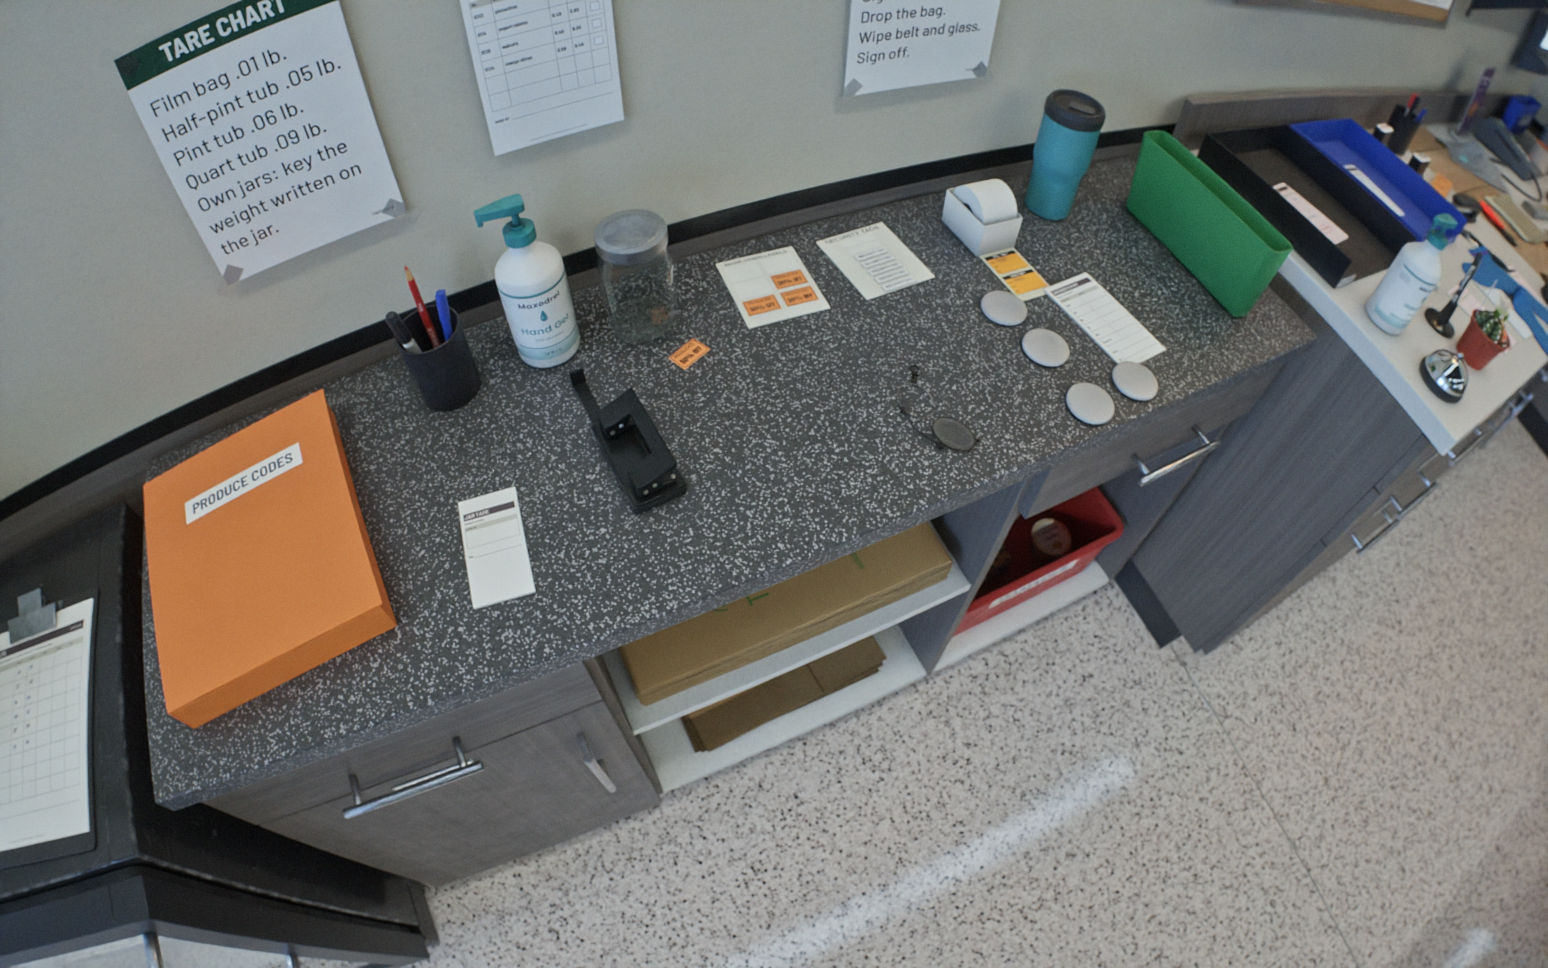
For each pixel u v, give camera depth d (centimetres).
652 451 73.4
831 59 80.6
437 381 76.9
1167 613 157.4
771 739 140.9
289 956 79.5
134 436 74.2
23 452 65.9
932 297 91.9
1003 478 78.7
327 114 59.9
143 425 73.9
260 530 67.4
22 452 65.8
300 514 68.6
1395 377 88.1
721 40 73.4
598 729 91.6
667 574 71.3
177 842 62.8
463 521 73.5
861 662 146.9
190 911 59.2
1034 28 86.8
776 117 84.5
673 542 73.1
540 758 91.6
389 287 79.3
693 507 75.2
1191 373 86.9
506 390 82.9
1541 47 125.0
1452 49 123.6
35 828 53.5
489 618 68.4
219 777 58.3
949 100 92.2
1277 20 99.4
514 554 71.7
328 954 86.9
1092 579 159.7
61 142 46.4
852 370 85.1
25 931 48.0
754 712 141.2
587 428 80.2
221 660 59.9
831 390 83.4
